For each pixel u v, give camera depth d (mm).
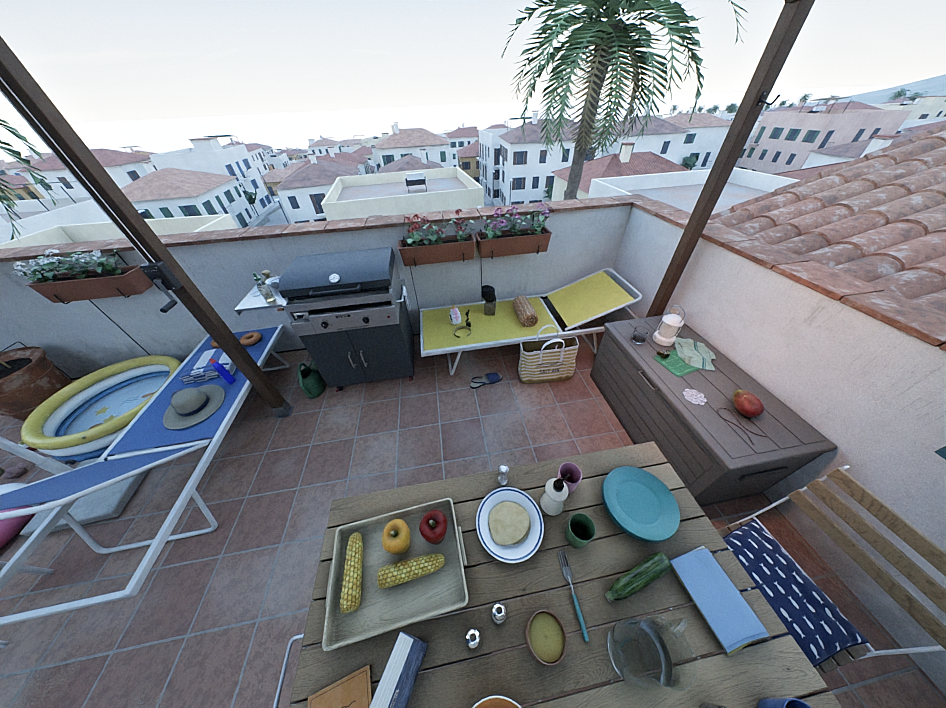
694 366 1626
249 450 1931
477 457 1835
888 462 1122
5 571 1187
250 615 1298
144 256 1299
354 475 1774
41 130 994
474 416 2074
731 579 765
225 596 1352
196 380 1989
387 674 528
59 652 1229
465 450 1875
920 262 1732
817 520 939
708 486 1332
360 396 2256
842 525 1288
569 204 2307
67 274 1958
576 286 2578
